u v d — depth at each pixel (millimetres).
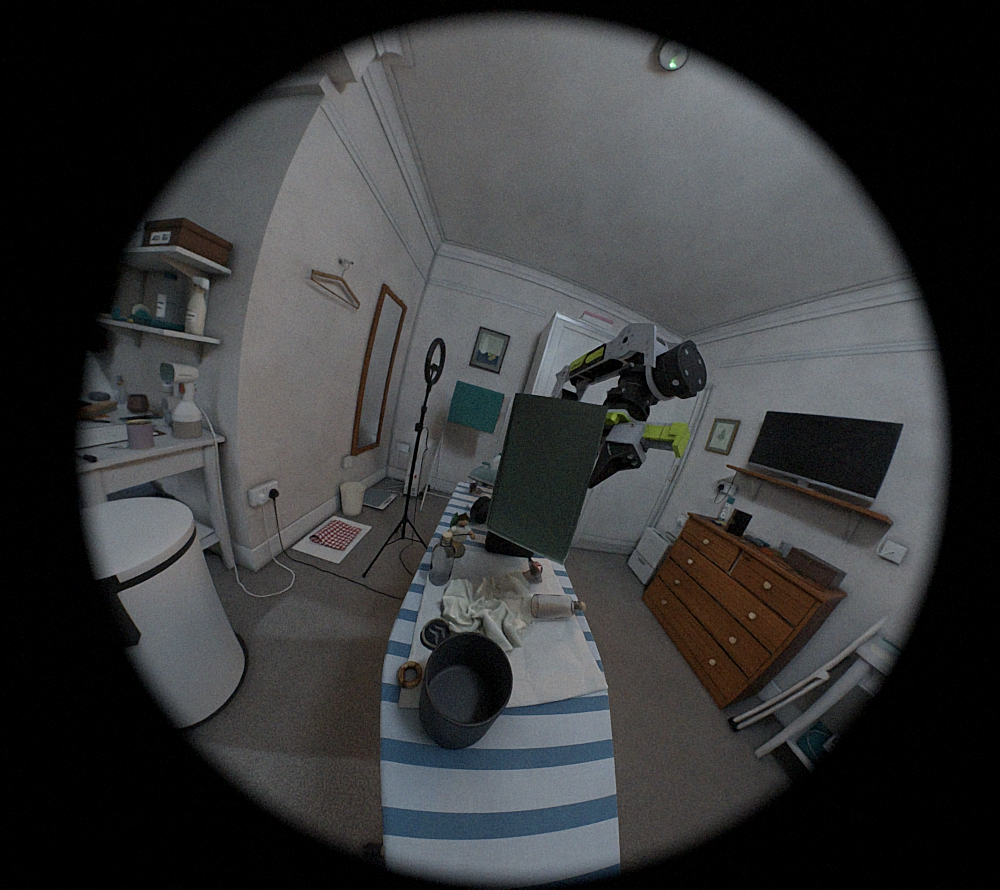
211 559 703
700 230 919
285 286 660
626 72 358
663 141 562
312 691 496
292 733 361
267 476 836
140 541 217
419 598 293
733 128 392
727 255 983
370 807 278
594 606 1345
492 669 193
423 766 115
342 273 928
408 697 166
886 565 454
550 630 299
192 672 259
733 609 866
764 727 557
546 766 133
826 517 769
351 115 485
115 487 283
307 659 583
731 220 767
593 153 728
